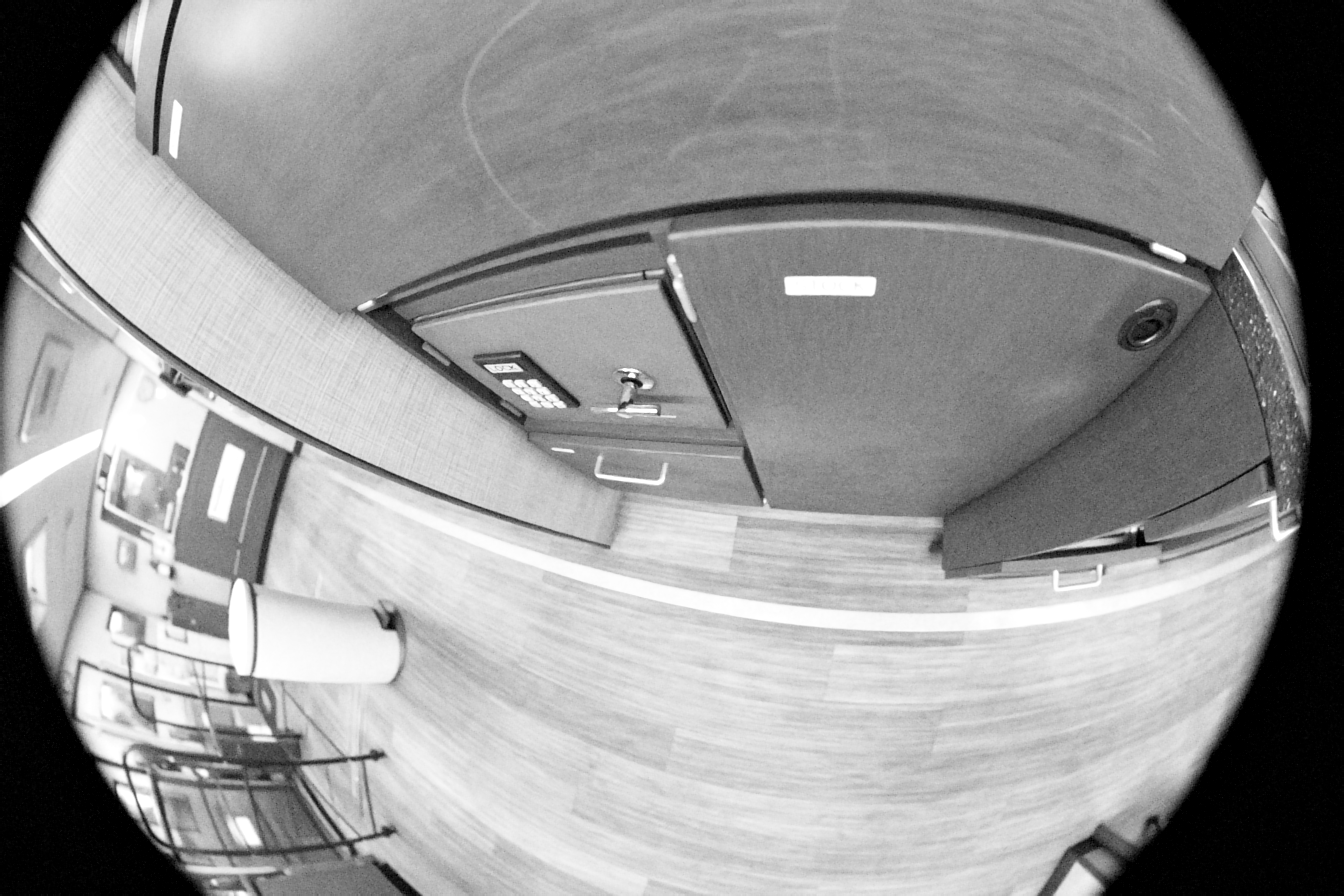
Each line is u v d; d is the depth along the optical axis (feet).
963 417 0.942
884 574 2.475
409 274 0.862
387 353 1.440
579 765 2.507
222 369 0.732
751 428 1.382
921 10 0.175
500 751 2.756
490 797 2.484
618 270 0.985
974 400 0.845
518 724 2.866
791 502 2.412
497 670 3.216
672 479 2.408
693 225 0.631
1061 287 0.412
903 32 0.213
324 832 2.070
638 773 2.340
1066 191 0.264
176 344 0.538
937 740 1.632
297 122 0.374
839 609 2.498
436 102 0.404
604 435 2.056
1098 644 1.202
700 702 2.526
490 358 1.479
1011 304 0.513
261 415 0.895
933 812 1.254
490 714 2.995
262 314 0.866
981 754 1.361
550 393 1.670
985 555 1.447
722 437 1.753
